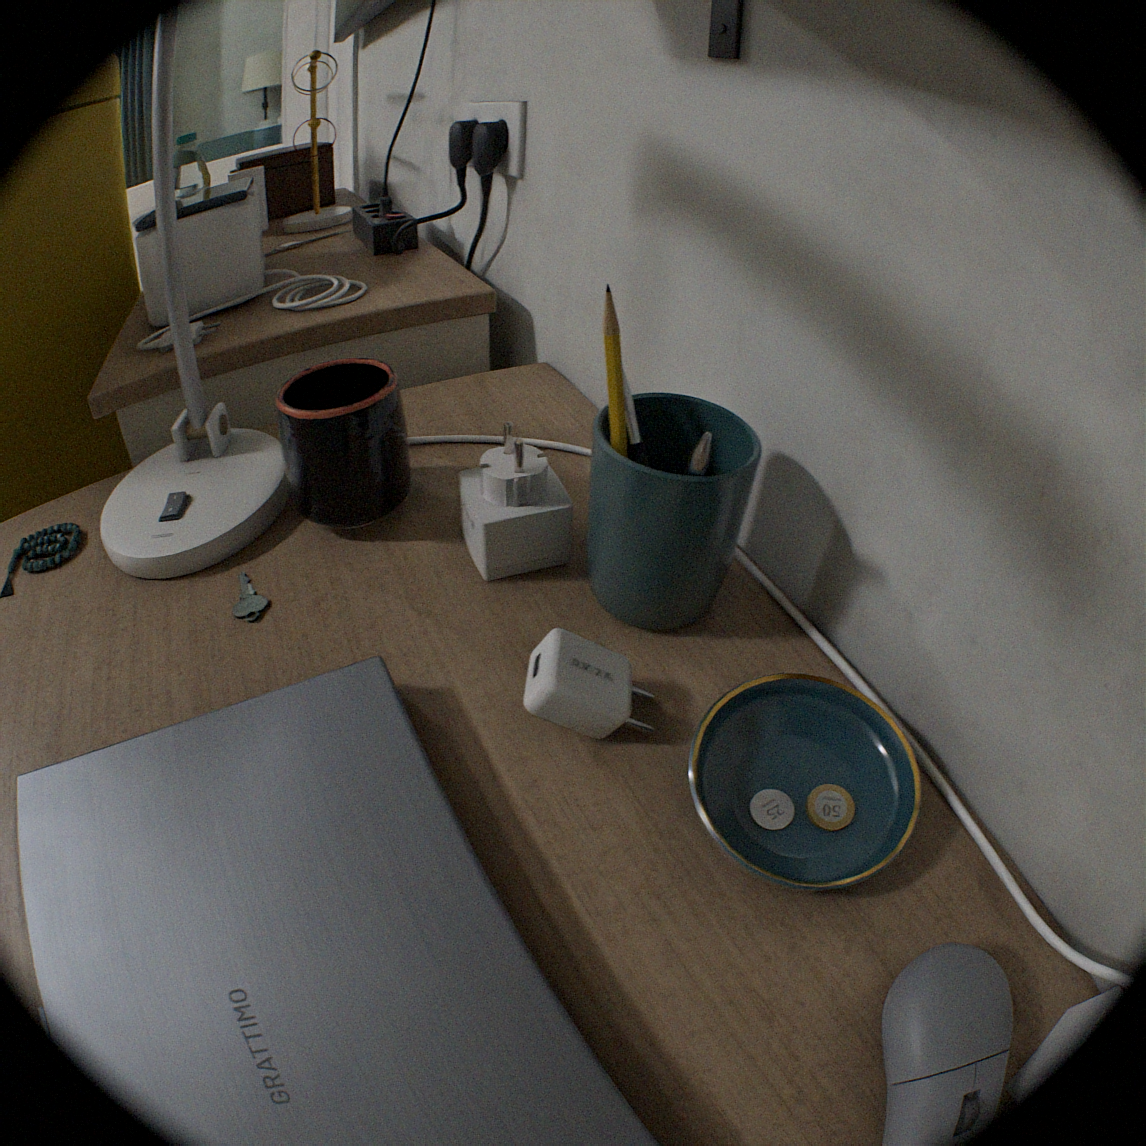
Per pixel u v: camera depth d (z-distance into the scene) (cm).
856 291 25.0
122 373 44.6
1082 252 13.8
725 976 20.5
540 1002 17.8
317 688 27.0
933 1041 14.4
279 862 20.8
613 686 27.8
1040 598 20.6
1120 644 16.9
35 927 15.5
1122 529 16.1
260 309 53.6
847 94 19.8
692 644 33.1
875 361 25.6
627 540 29.6
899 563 28.0
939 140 17.1
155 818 21.1
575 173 42.7
